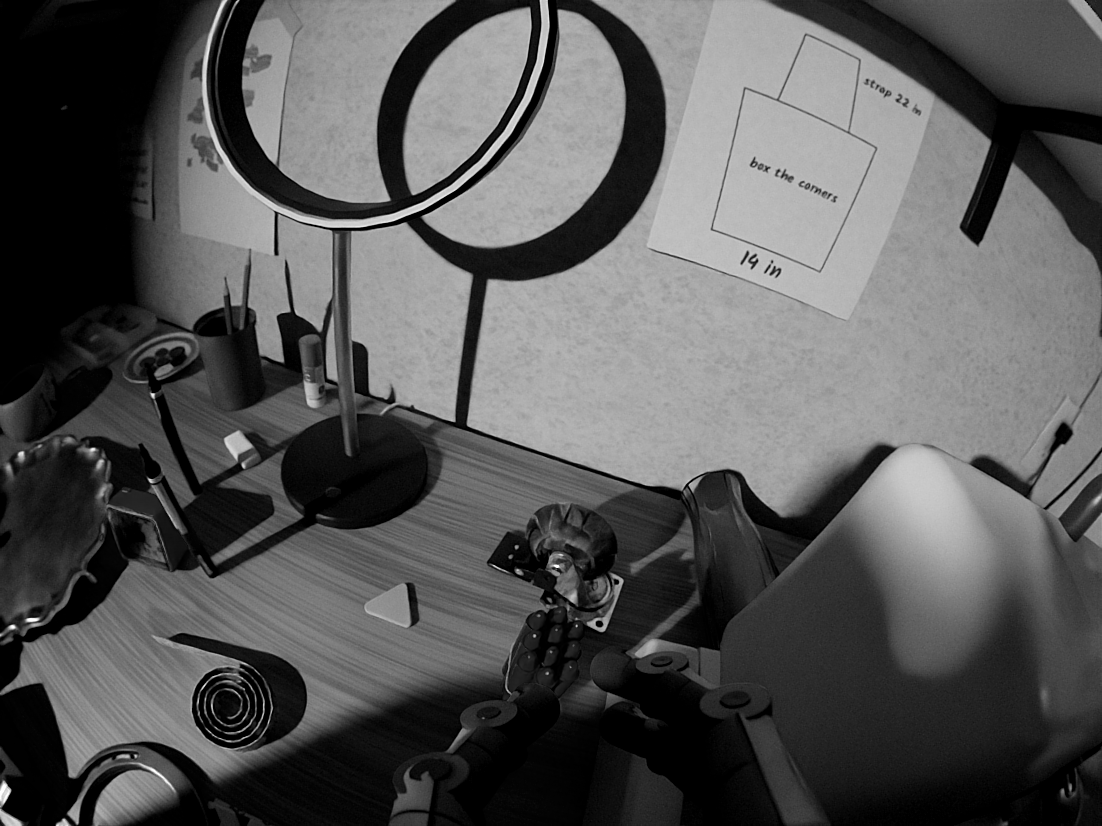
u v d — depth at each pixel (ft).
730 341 1.238
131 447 1.077
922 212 0.836
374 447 1.318
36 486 0.741
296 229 1.301
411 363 1.552
